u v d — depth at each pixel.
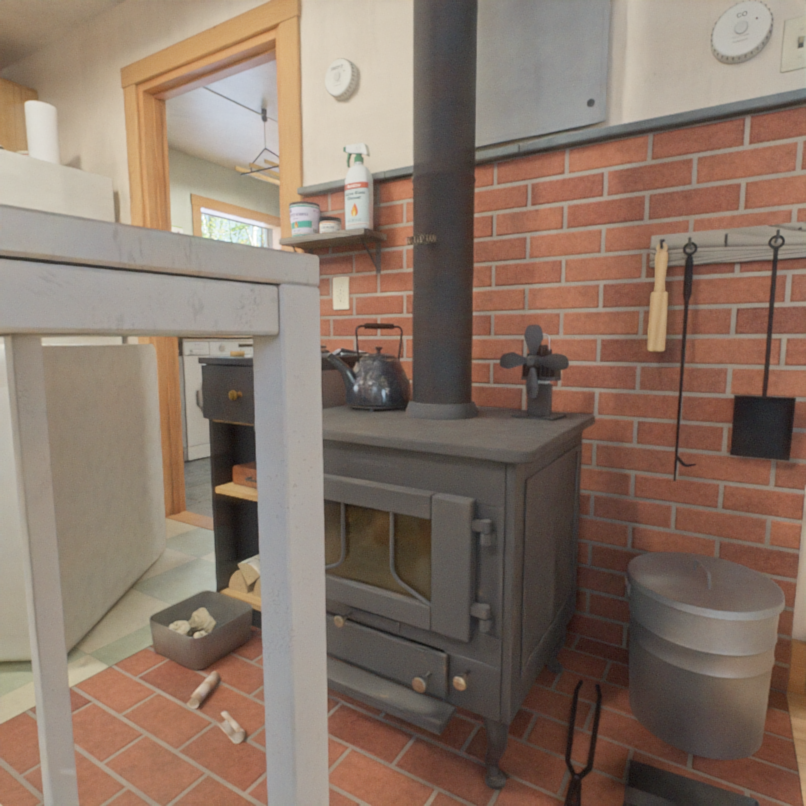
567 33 1.460
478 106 1.611
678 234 1.353
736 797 1.044
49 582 0.553
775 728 1.232
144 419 2.040
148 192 2.509
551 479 1.157
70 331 0.189
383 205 1.819
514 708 1.032
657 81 1.386
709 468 1.387
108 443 1.754
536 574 1.104
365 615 1.162
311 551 0.284
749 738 1.140
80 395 1.585
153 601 1.831
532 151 1.521
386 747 1.174
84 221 0.187
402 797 1.045
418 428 1.156
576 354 1.533
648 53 1.390
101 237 0.192
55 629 0.561
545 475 1.116
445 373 1.284
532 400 1.332
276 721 0.292
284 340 0.260
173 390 2.674
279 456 0.268
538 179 1.542
